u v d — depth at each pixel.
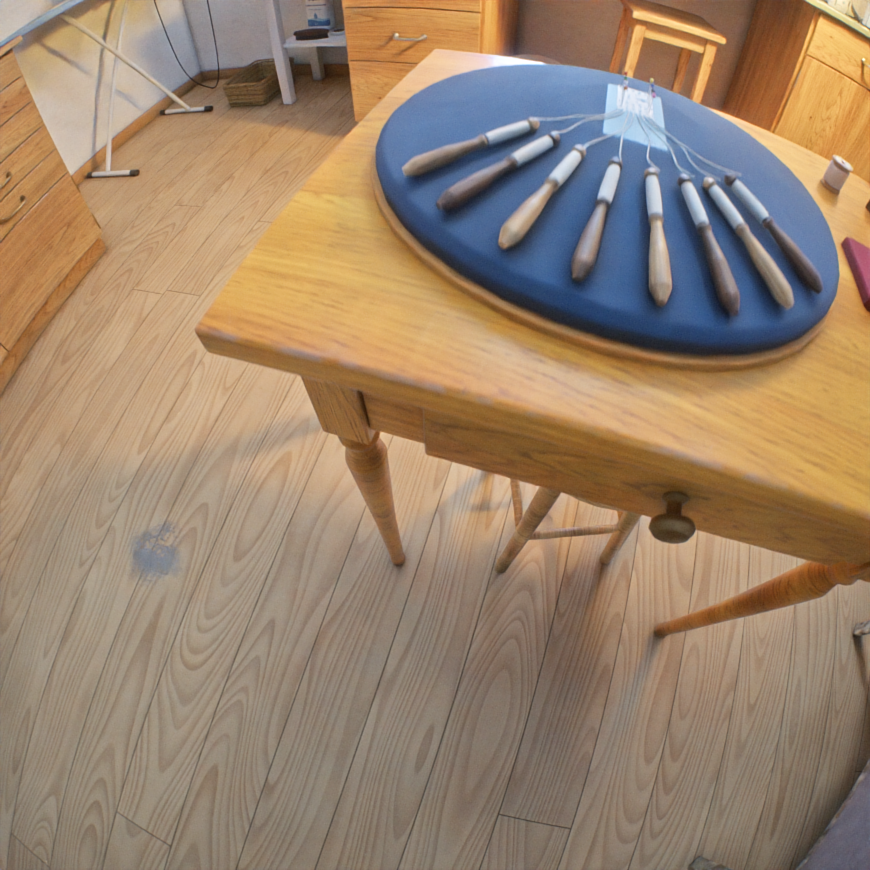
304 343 0.284
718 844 0.640
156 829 0.661
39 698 0.757
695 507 0.326
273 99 1.879
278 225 0.339
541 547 0.935
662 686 0.802
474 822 0.701
